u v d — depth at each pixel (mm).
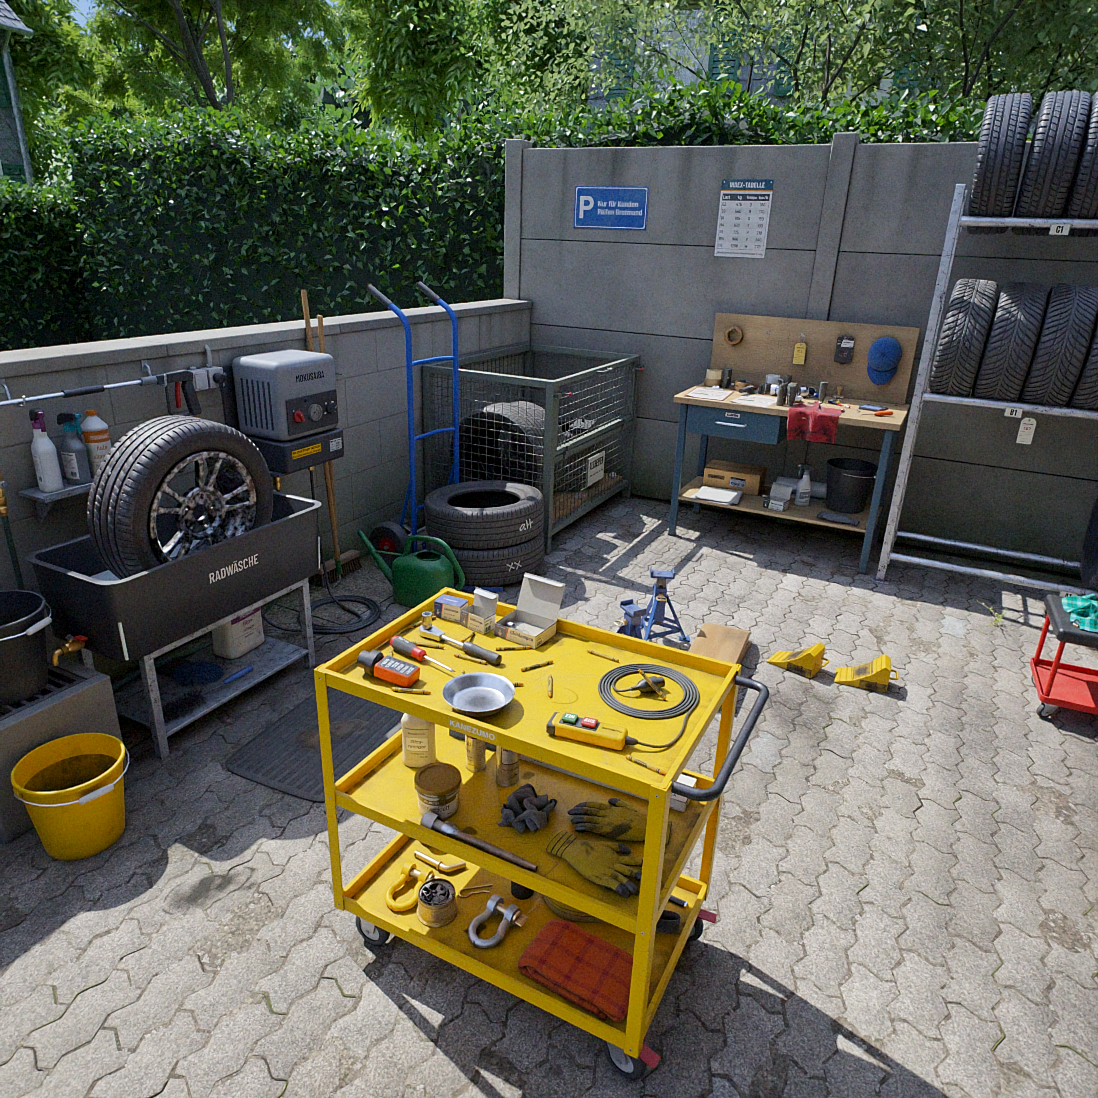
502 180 6566
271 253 7871
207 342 3173
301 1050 1745
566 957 1786
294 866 2244
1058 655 2960
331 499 3871
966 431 4448
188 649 3359
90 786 2154
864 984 1949
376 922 1899
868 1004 1899
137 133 8461
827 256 4480
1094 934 2115
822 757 2801
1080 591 3839
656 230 4892
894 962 2012
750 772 2708
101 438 2750
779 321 4650
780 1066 1749
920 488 4653
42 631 2352
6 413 2563
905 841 2419
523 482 4489
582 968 1767
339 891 1923
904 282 4360
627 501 5417
